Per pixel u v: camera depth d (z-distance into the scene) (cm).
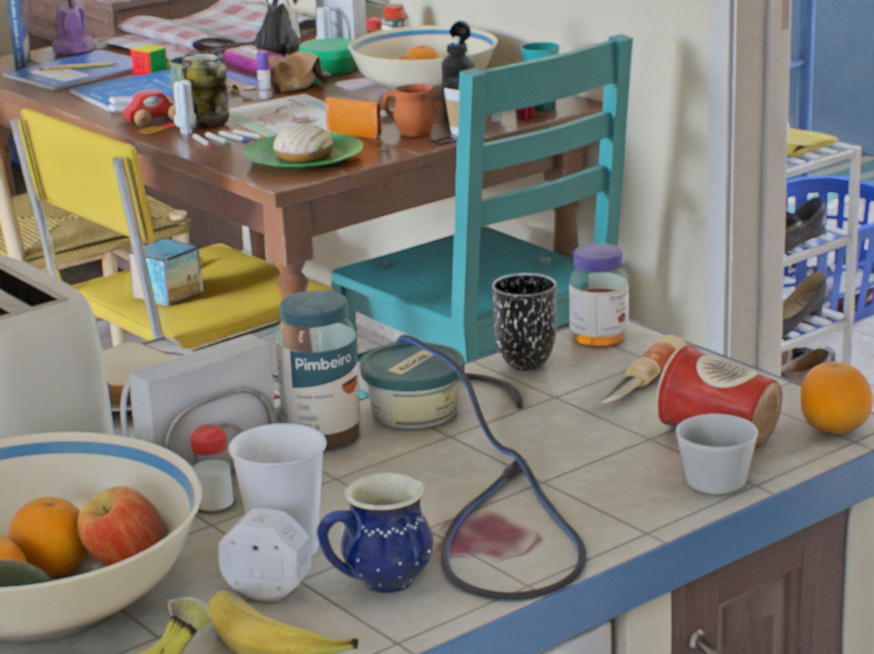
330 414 203.3
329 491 196.2
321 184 351.9
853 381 200.7
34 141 373.1
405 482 177.4
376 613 173.2
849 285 413.8
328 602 175.3
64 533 176.7
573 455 201.9
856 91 616.4
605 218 380.2
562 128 362.5
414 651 166.9
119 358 227.9
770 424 202.7
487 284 384.5
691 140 378.9
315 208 359.9
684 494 192.6
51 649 169.6
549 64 353.9
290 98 406.5
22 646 170.2
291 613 173.8
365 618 172.4
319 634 163.9
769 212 379.8
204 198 378.0
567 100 396.8
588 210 408.8
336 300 203.0
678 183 385.0
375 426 210.5
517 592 174.2
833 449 200.8
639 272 401.2
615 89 368.2
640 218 396.6
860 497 200.4
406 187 372.2
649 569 182.2
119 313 377.0
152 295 357.0
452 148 369.2
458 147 351.7
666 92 380.9
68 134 361.2
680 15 372.3
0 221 434.1
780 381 217.6
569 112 388.3
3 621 161.8
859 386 200.8
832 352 454.1
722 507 189.7
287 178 354.0
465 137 349.3
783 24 369.5
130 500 175.8
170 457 182.1
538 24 405.9
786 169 392.4
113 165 345.5
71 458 187.2
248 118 393.1
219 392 197.3
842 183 498.4
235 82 421.0
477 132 349.1
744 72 366.5
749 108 370.1
